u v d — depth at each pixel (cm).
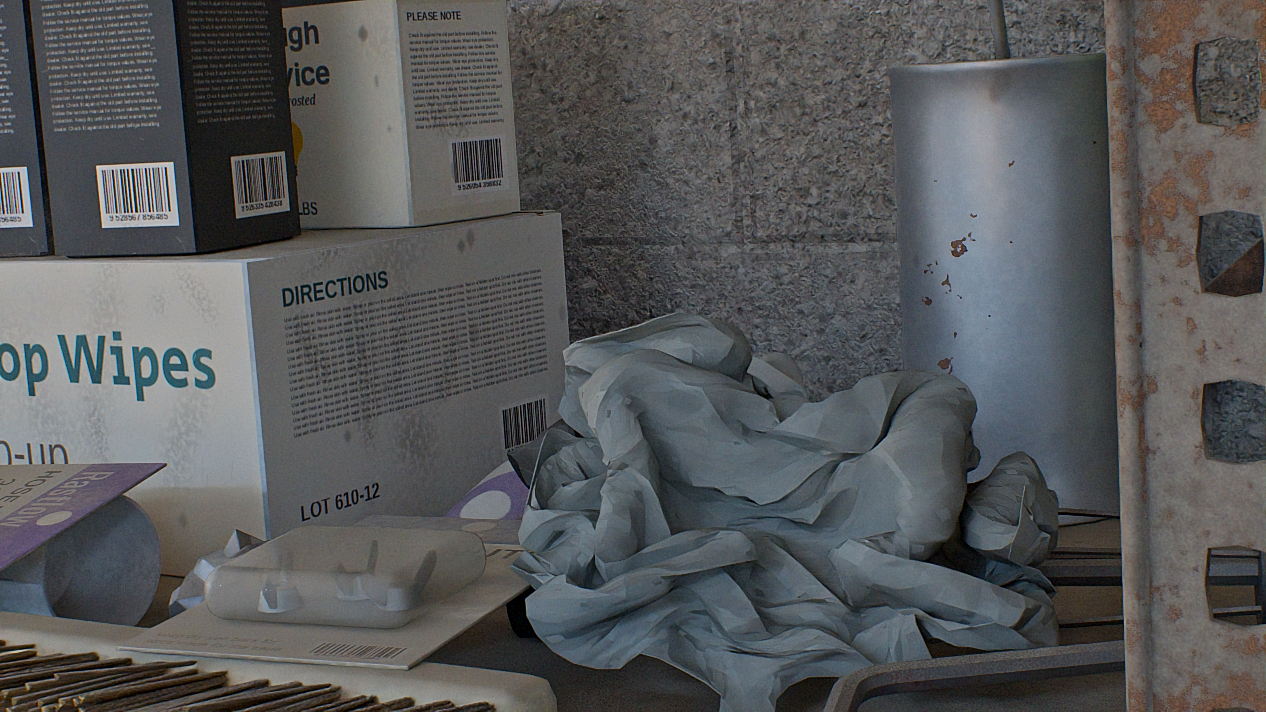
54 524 62.0
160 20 71.2
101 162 73.2
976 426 72.5
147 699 47.6
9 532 62.0
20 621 56.1
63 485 65.6
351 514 74.2
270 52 75.9
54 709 46.0
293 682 49.5
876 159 86.3
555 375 84.8
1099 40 80.4
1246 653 31.2
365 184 80.0
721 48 89.6
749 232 90.4
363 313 74.5
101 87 72.7
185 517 72.6
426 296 77.5
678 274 92.5
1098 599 62.7
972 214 71.4
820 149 87.7
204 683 49.9
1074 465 72.3
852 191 87.2
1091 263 71.8
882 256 86.9
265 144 75.6
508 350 82.0
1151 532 31.7
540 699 47.4
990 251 71.3
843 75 86.6
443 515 78.7
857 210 87.2
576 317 95.9
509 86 83.0
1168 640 31.8
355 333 74.1
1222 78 78.0
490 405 81.1
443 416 78.6
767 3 88.0
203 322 70.7
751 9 88.5
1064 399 71.9
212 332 70.5
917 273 73.6
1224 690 31.4
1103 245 72.0
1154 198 30.9
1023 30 82.0
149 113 72.0
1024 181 70.7
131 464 66.5
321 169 81.4
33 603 63.5
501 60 82.5
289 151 77.0
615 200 93.7
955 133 71.3
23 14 75.3
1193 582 31.4
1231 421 79.8
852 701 48.2
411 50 78.4
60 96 73.5
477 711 45.8
